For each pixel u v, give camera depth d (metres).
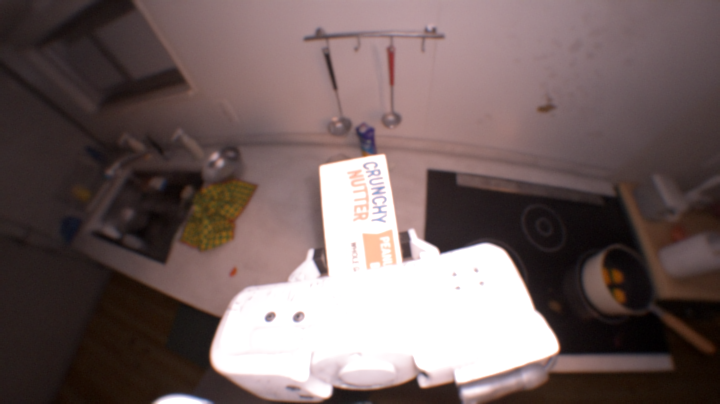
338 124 0.672
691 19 0.224
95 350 1.222
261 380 0.098
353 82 0.576
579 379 0.917
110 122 0.833
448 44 0.433
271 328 0.128
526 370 0.082
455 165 0.706
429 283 0.130
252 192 0.726
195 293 0.574
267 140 0.826
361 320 0.122
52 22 0.398
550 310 0.455
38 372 0.962
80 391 1.060
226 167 0.784
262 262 0.607
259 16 0.427
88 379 1.107
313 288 0.148
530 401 0.918
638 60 0.315
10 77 0.562
